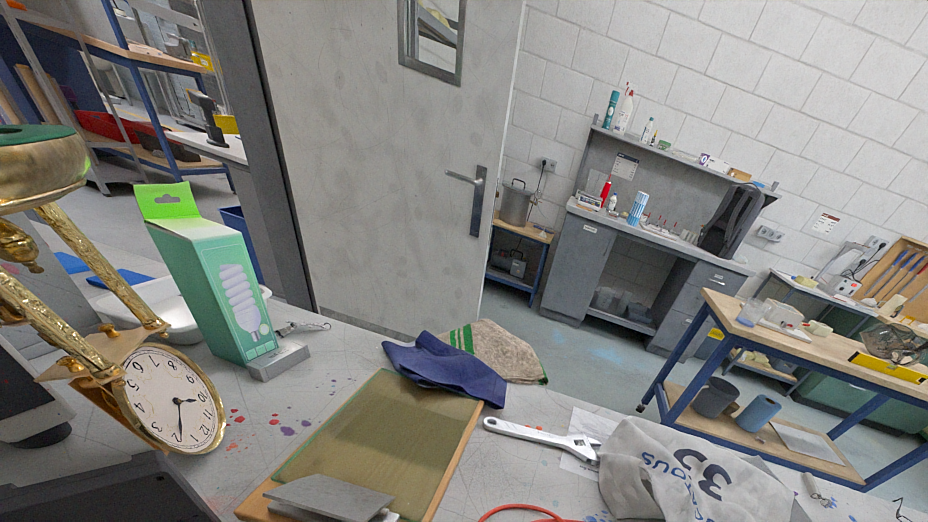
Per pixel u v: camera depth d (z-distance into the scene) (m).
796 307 3.301
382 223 1.482
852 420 2.175
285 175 1.463
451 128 1.217
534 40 2.419
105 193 2.607
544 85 2.565
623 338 3.368
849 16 2.116
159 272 0.566
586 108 2.612
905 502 2.523
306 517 0.308
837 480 1.991
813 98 2.372
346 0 1.051
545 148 2.818
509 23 1.023
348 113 1.241
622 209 2.983
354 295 1.749
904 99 2.302
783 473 0.634
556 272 2.888
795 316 1.574
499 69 1.094
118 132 2.849
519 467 0.465
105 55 2.380
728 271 2.652
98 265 0.257
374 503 0.317
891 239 2.820
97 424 0.350
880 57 2.202
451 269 1.566
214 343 0.443
